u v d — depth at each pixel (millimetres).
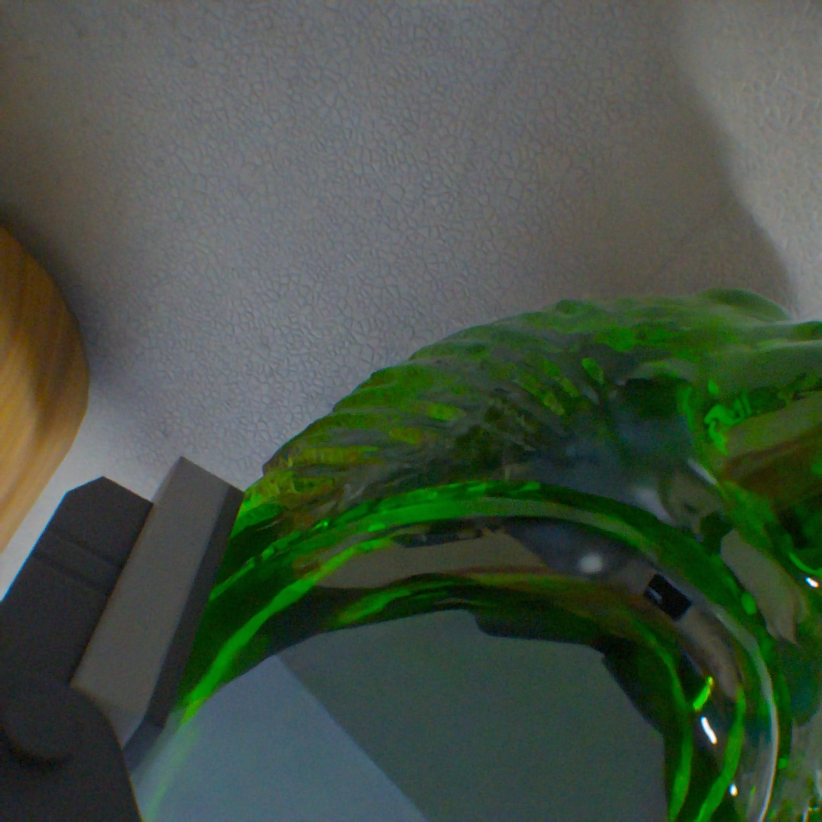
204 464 184
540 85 145
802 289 145
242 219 165
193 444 183
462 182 153
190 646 97
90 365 184
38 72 166
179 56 159
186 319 175
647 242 148
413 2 146
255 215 164
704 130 141
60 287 180
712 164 142
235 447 181
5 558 206
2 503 178
